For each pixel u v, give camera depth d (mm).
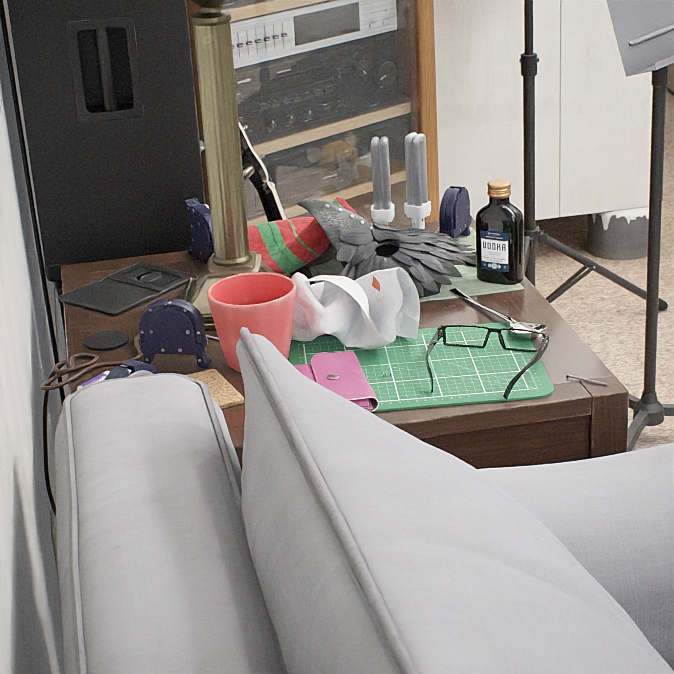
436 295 1976
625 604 1402
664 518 1430
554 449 1697
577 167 3570
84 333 1925
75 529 1179
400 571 911
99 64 2121
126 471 1241
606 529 1419
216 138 1862
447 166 3503
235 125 1867
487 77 3438
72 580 1108
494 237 1971
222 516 1168
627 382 3026
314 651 912
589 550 1406
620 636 965
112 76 2132
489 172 3530
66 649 1067
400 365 1772
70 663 1040
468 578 924
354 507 993
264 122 2732
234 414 1680
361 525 969
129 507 1182
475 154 3506
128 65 2172
